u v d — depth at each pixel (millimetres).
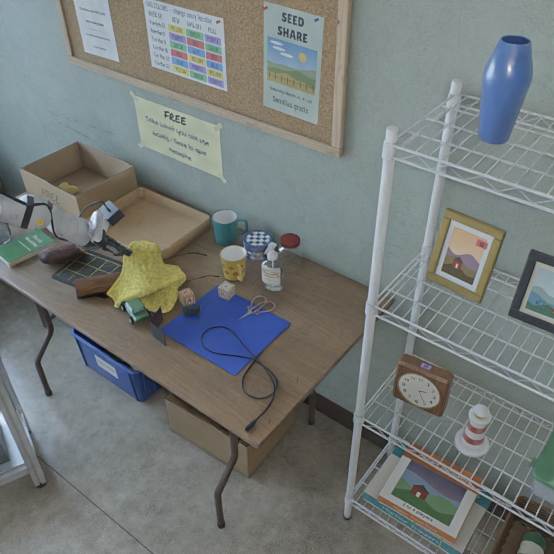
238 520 2227
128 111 2346
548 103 1387
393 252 1897
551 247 1564
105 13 2117
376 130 1705
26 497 2297
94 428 2533
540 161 1467
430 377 1768
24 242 2190
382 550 2142
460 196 1650
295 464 2403
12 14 2483
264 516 2238
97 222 1728
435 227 1720
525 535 1976
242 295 2003
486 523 2068
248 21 1764
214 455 2414
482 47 1412
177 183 2391
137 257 1903
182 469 2387
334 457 2427
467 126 1534
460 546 1955
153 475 2367
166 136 2281
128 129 2405
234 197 2225
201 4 1838
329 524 2215
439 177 1613
